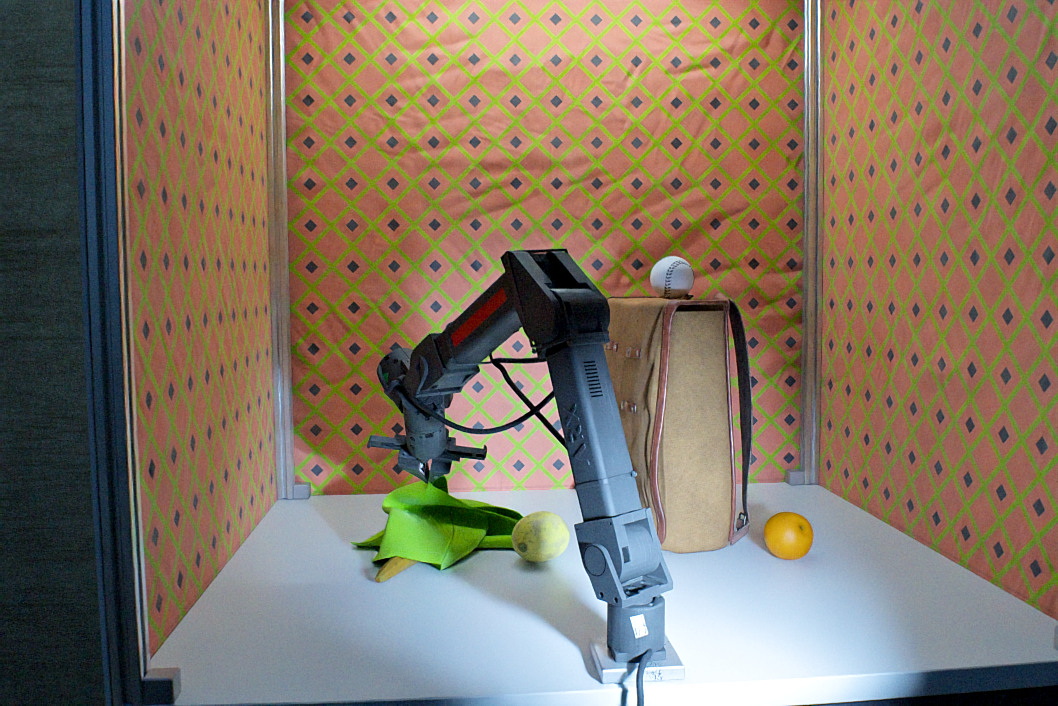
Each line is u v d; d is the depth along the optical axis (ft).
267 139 5.189
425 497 4.363
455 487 5.529
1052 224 3.332
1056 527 3.326
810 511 4.979
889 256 4.650
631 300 4.827
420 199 5.382
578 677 2.934
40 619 5.588
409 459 4.119
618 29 5.402
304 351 5.393
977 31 3.789
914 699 2.966
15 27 5.311
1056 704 3.014
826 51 5.384
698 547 4.225
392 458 5.484
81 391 5.505
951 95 4.014
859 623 3.349
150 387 3.154
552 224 5.457
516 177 5.419
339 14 5.262
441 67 5.334
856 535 4.500
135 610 2.701
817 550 4.265
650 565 3.014
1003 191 3.640
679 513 4.184
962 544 3.981
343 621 3.433
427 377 3.722
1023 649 3.065
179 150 3.519
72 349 5.482
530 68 5.377
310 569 4.058
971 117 3.859
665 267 4.570
